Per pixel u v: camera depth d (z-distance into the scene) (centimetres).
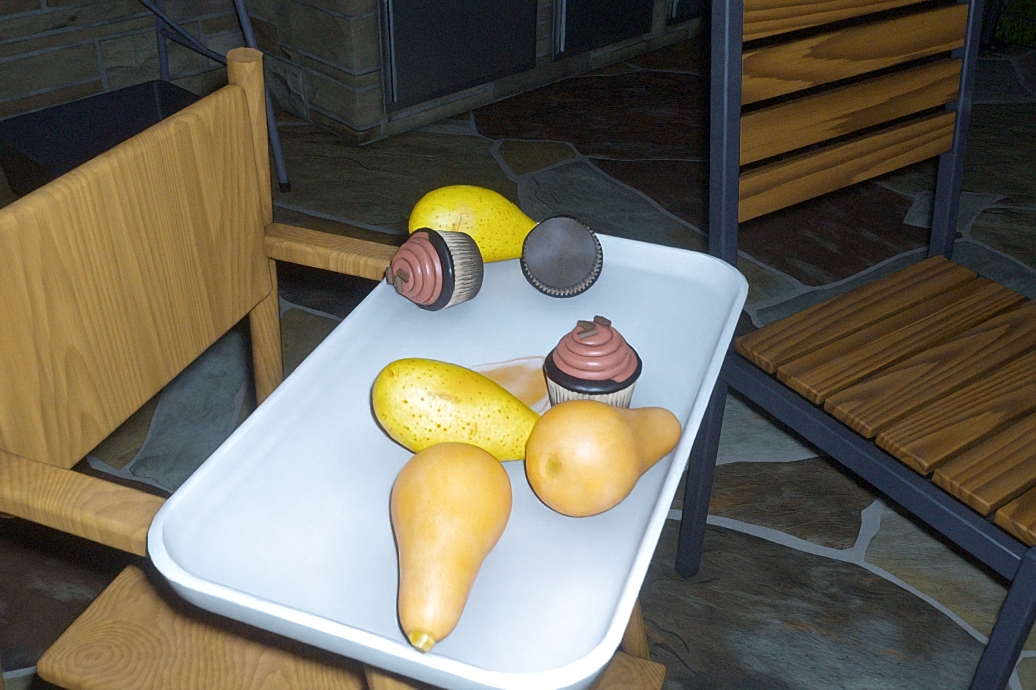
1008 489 112.4
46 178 246.1
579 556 57.6
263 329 99.2
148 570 82.4
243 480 62.4
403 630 53.0
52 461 70.6
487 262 83.9
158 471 178.5
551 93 339.9
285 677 74.0
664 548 165.3
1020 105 338.8
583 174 286.2
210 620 78.2
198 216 80.4
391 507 55.3
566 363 65.8
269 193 90.2
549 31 336.2
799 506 174.2
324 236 90.3
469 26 305.8
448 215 80.1
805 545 166.7
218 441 185.7
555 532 59.2
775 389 129.8
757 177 128.4
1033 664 147.2
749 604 155.7
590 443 56.2
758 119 125.1
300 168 286.0
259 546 57.8
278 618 51.5
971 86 147.0
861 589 158.7
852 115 134.9
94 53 293.1
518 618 53.8
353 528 59.1
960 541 111.5
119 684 73.2
